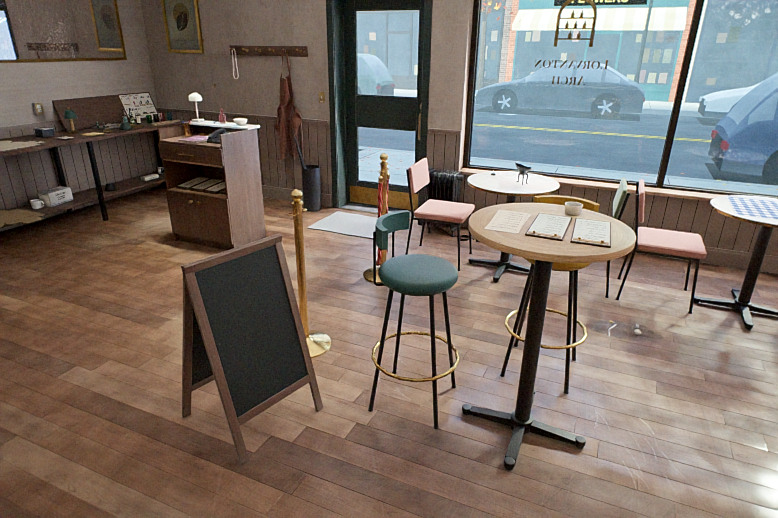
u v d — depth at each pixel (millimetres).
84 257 4401
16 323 3361
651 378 2875
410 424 2506
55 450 2322
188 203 4526
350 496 2104
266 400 2349
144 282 3957
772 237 4173
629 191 4462
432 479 2190
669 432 2473
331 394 2714
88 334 3245
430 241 4850
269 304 2369
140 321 3403
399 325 2710
